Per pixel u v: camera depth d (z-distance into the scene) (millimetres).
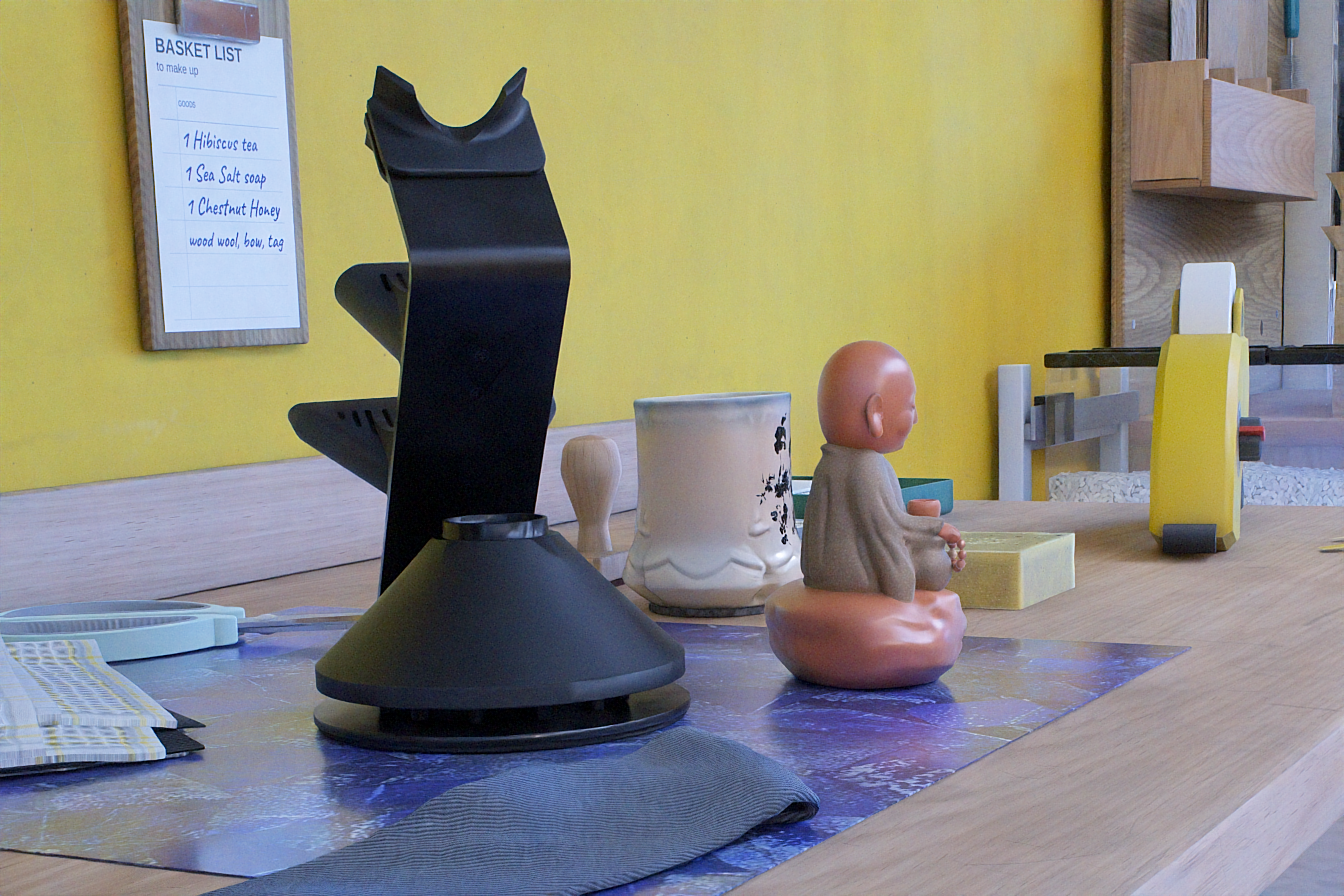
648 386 1549
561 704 742
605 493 1095
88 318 1070
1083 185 2331
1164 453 1145
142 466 1109
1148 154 2366
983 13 2059
